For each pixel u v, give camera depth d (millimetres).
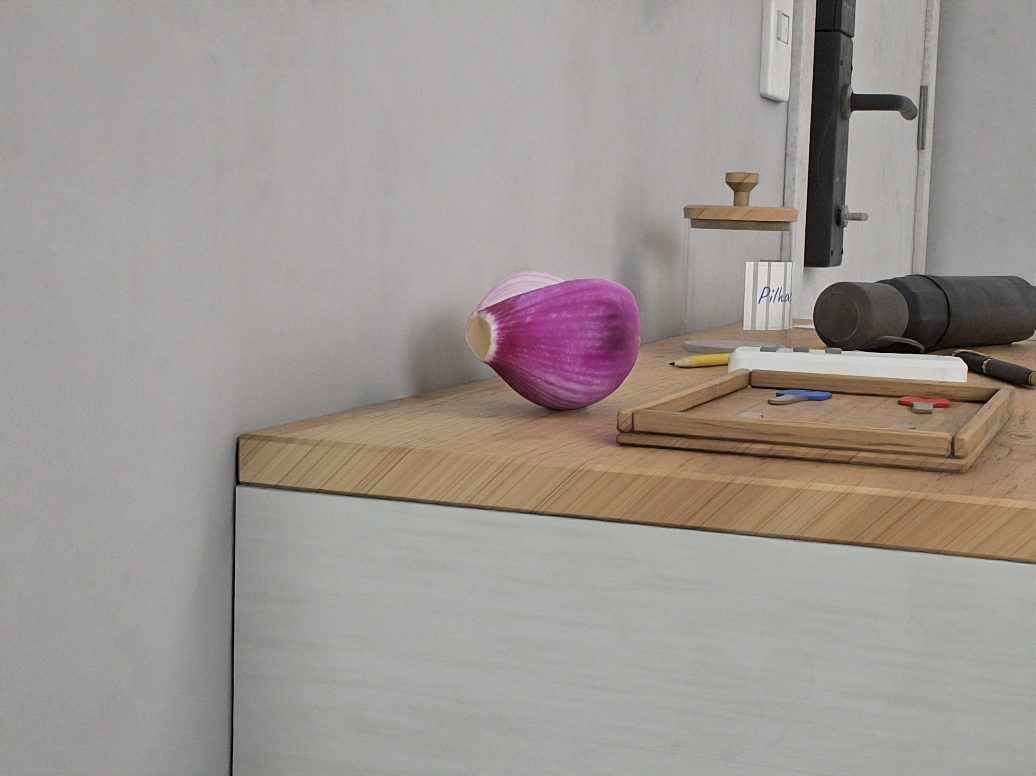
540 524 595
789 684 568
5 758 522
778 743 571
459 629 611
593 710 595
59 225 530
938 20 2358
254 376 651
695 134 1234
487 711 610
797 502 561
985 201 2426
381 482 616
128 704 584
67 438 541
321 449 624
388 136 749
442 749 617
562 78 957
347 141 712
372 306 745
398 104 756
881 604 554
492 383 846
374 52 730
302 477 628
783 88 1461
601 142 1030
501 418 707
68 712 551
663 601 582
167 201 586
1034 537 535
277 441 631
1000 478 582
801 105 1522
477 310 722
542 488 594
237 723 648
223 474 634
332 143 699
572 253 993
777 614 567
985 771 547
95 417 555
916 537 548
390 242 758
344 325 720
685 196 1219
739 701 575
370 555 621
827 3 1583
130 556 579
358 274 730
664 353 1058
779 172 1510
